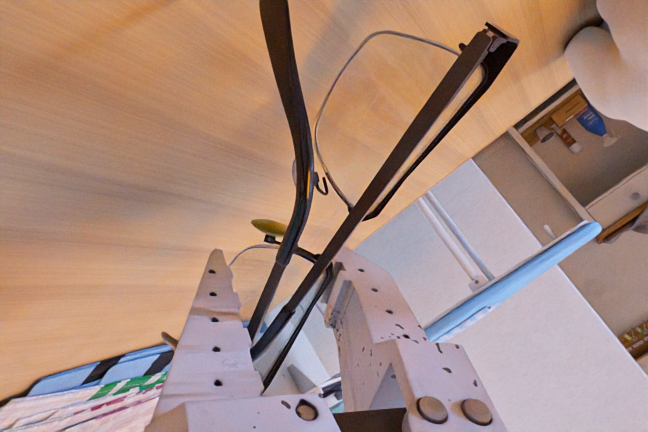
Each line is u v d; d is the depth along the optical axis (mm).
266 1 109
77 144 129
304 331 1850
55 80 111
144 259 194
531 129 2976
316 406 107
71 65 110
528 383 1533
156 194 164
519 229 1591
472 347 1609
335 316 167
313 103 169
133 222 170
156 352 274
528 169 3272
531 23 203
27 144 121
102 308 208
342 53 156
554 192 3194
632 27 194
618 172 3063
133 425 322
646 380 1414
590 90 227
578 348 1490
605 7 208
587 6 217
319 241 276
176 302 242
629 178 2731
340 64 160
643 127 216
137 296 216
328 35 146
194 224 192
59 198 142
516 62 224
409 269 1718
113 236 171
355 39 154
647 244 2962
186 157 157
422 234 1713
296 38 140
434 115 115
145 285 211
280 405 105
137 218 169
